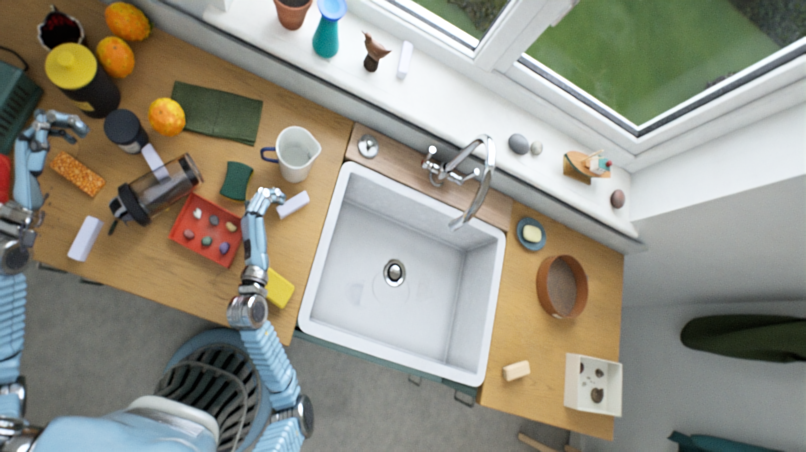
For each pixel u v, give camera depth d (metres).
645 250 1.253
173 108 0.806
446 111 1.010
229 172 0.901
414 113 0.973
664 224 1.123
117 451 0.487
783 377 1.292
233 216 0.901
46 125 0.644
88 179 0.802
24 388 0.682
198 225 0.875
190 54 0.949
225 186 0.891
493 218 1.161
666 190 1.074
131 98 0.879
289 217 0.957
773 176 0.807
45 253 0.759
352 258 1.226
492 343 1.086
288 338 0.899
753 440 1.321
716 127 0.931
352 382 1.782
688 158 1.032
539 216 1.239
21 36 0.820
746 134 0.891
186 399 0.849
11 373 0.668
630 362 1.920
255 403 1.241
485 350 1.074
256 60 0.938
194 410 0.783
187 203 0.858
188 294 0.842
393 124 1.026
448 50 0.992
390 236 1.287
